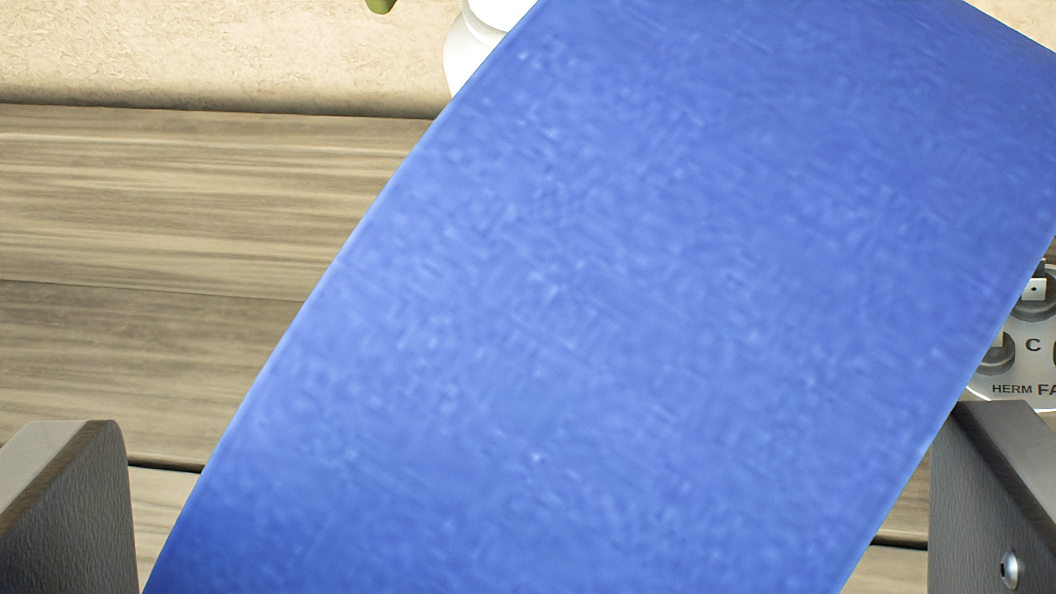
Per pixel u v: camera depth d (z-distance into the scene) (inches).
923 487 21.59
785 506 4.39
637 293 4.57
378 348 4.60
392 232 4.66
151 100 24.93
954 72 5.23
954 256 4.69
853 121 4.92
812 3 5.27
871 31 5.25
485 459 4.51
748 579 4.37
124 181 24.22
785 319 4.55
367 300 4.62
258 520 4.66
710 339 4.53
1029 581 4.23
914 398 4.47
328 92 23.87
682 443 4.45
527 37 4.90
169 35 23.70
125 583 5.46
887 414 4.46
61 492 4.83
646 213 4.66
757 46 5.04
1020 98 5.24
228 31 23.35
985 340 4.56
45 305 26.62
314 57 23.36
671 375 4.50
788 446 4.43
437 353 4.57
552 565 4.46
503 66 4.84
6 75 25.25
